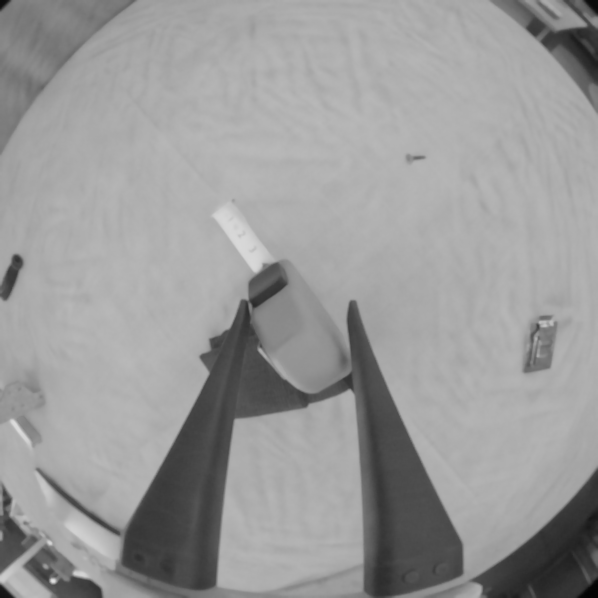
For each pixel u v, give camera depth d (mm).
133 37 245
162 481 66
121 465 286
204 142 249
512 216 229
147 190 257
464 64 217
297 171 244
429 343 245
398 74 227
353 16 223
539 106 209
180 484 66
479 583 1131
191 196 254
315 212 246
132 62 248
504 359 239
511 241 231
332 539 269
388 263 244
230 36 237
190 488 65
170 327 264
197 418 84
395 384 250
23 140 273
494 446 245
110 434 283
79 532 296
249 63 239
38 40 142
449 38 214
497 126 221
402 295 244
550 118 208
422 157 230
